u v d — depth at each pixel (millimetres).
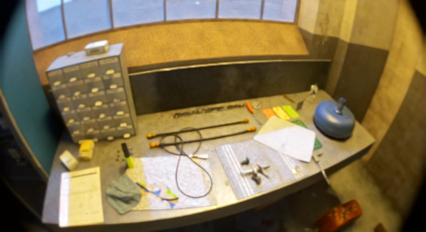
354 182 1714
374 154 1743
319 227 1336
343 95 1471
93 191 679
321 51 1245
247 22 1166
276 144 954
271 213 1525
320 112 1038
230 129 1044
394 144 1450
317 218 1348
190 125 1056
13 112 507
